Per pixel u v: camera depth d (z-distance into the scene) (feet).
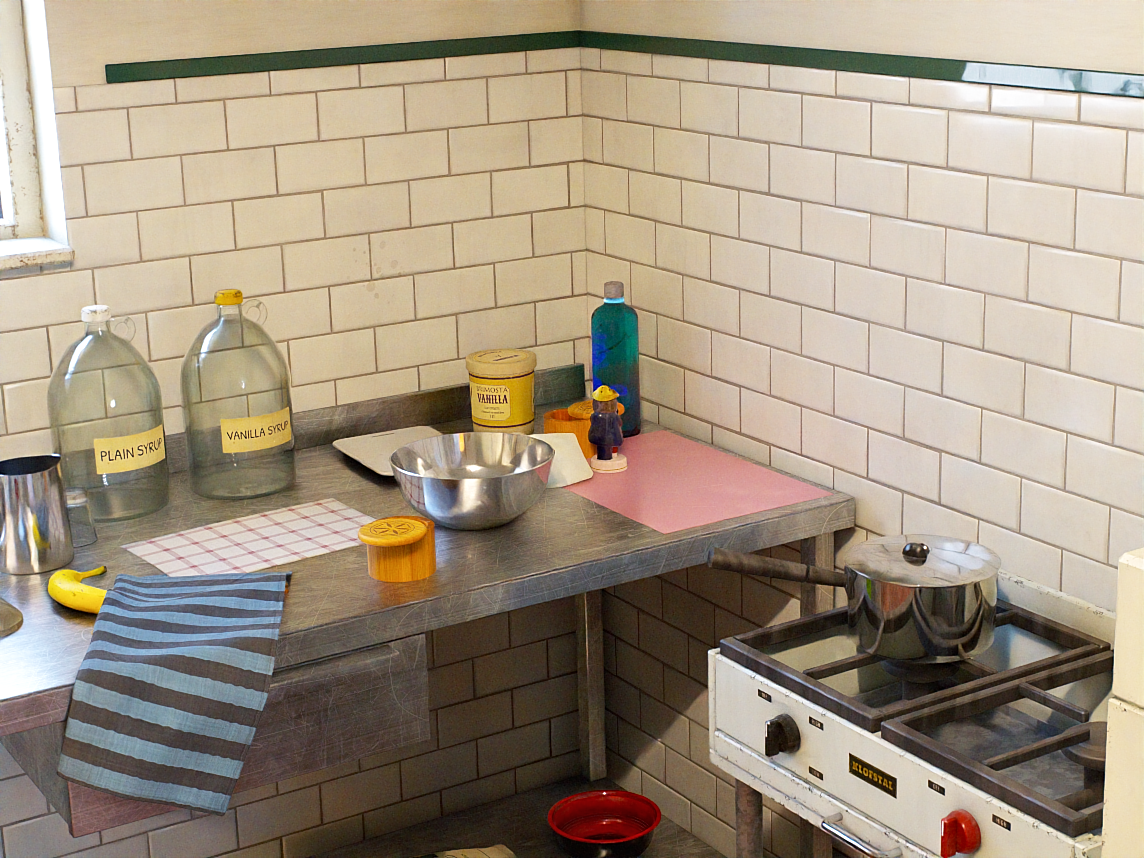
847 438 9.148
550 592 8.257
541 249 10.728
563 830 10.620
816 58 8.858
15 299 9.225
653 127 10.116
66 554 8.461
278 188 9.826
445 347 10.536
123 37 9.244
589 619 11.163
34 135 9.477
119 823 7.430
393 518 8.320
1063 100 7.630
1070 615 7.686
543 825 10.900
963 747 7.739
